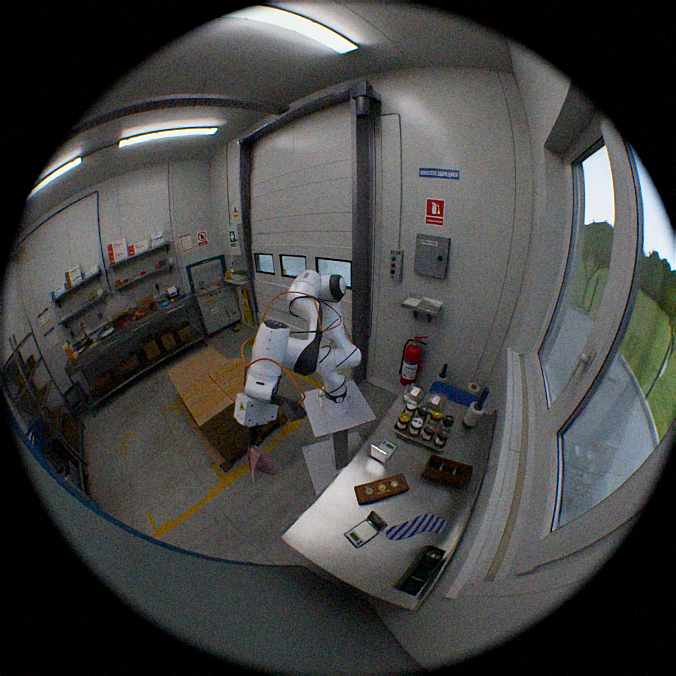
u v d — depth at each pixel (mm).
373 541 511
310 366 592
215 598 89
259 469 620
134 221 1880
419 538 500
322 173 1574
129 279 2080
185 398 1365
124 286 2118
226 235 2967
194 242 2951
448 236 1325
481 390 1663
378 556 458
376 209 1538
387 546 489
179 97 452
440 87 665
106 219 1422
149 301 2386
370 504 640
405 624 184
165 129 924
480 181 988
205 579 122
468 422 894
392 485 677
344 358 973
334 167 1486
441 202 1227
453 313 1564
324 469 1543
